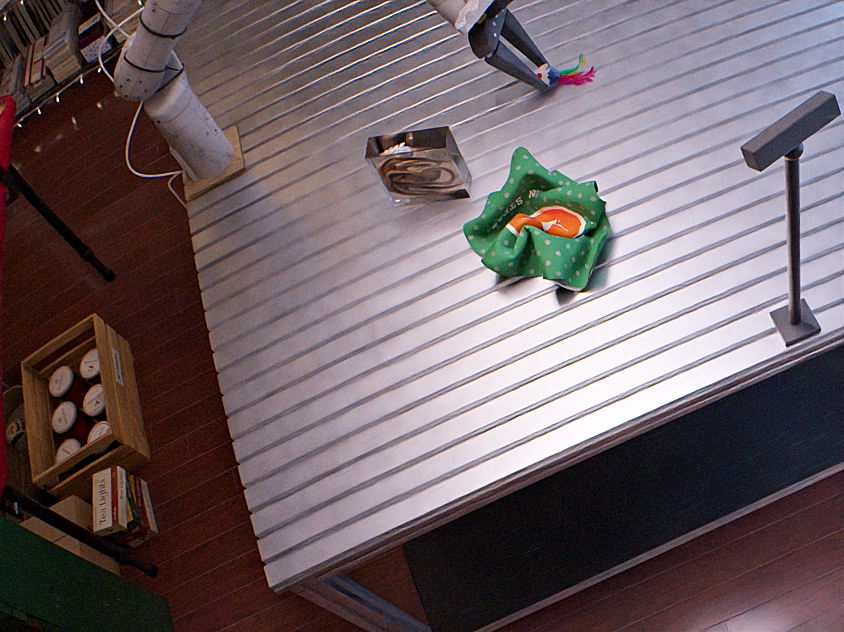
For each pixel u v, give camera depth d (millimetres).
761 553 2238
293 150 1628
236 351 1489
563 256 1473
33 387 2243
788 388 2116
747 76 1659
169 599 2201
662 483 2045
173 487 2301
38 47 2635
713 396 1516
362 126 1640
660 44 1694
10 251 2587
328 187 1596
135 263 2541
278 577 1361
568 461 1481
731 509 2025
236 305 1519
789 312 1450
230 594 2207
